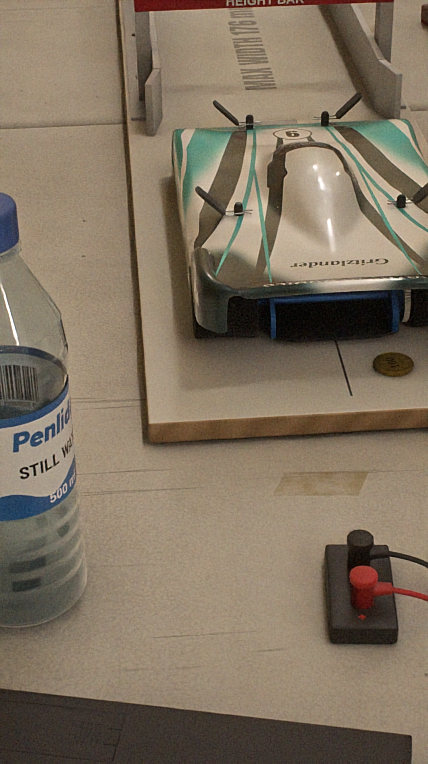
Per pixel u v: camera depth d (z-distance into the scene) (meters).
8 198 0.600
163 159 1.106
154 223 1.013
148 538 0.744
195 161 0.979
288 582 0.713
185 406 0.816
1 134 1.198
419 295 0.859
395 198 0.922
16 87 1.288
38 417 0.625
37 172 1.132
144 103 1.196
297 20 1.378
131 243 1.026
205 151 0.993
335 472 0.790
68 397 0.645
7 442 0.624
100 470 0.795
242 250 0.856
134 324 0.929
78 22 1.436
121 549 0.737
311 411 0.810
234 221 0.896
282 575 0.718
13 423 0.620
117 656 0.670
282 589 0.709
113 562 0.728
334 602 0.682
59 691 0.652
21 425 0.622
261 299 0.872
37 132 1.200
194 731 0.601
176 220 1.017
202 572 0.720
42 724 0.605
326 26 1.362
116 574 0.720
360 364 0.851
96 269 0.994
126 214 1.066
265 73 1.259
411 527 0.749
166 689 0.652
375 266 0.834
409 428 0.825
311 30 1.353
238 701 0.645
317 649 0.673
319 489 0.777
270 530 0.748
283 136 1.025
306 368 0.848
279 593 0.706
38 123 1.221
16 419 0.619
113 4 1.483
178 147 1.002
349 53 1.298
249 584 0.712
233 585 0.712
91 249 1.019
